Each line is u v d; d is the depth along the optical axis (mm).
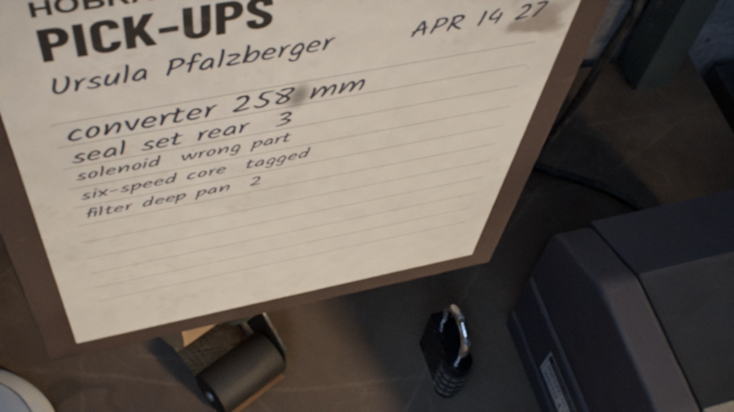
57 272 424
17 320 762
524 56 390
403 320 800
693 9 852
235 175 401
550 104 428
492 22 365
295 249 471
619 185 889
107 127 350
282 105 370
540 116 434
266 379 738
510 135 440
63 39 307
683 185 897
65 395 739
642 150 911
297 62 351
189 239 434
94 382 746
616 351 626
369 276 522
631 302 629
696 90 953
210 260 455
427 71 379
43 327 464
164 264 446
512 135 440
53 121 339
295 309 794
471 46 374
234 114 366
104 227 405
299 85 362
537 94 417
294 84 361
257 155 393
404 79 379
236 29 326
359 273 515
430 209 477
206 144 377
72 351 495
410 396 770
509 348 799
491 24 366
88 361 753
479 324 806
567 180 885
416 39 360
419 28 355
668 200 887
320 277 505
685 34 882
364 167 426
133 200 394
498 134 436
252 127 376
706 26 984
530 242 850
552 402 741
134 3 303
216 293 486
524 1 360
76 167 365
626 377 621
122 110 344
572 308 675
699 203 702
